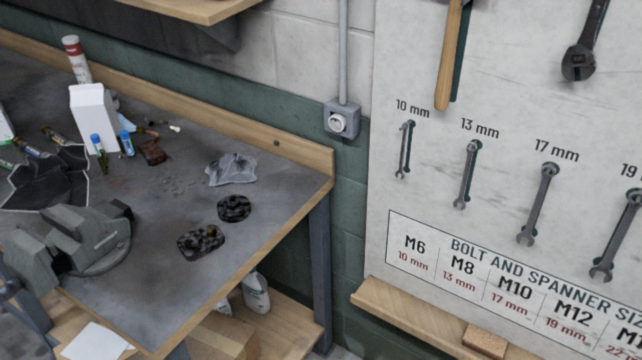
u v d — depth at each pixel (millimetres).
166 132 1662
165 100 1732
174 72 1651
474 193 1187
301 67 1315
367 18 1121
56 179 1432
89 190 1435
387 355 1852
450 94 1079
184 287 1147
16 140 1604
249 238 1265
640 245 1022
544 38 909
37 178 1454
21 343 2081
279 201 1373
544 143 1018
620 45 847
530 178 1080
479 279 1334
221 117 1600
